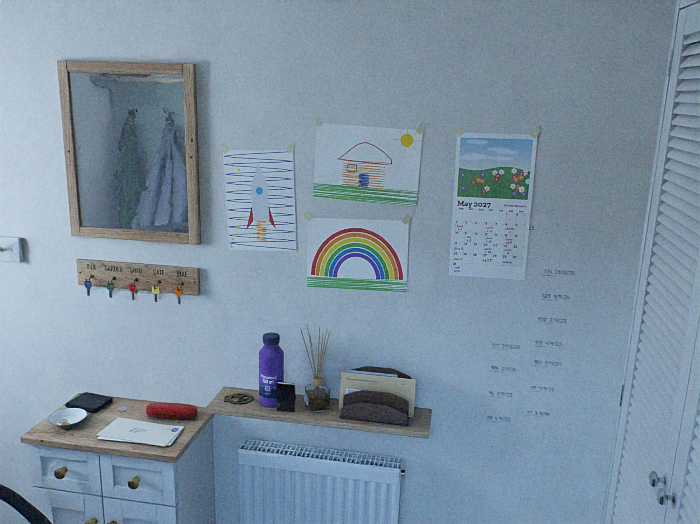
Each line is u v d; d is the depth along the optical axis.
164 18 1.830
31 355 2.189
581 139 1.712
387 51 1.745
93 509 1.938
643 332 1.708
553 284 1.819
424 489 2.049
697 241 1.351
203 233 1.969
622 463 1.792
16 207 2.061
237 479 2.164
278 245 1.934
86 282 2.026
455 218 1.820
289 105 1.828
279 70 1.809
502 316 1.867
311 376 2.022
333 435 2.059
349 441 2.054
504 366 1.903
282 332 2.003
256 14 1.782
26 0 1.889
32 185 2.032
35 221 2.062
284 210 1.904
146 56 1.866
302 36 1.775
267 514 2.058
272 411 1.930
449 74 1.731
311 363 2.011
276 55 1.800
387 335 1.944
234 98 1.851
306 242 1.918
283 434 2.091
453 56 1.718
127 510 1.917
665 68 1.636
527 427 1.937
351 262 1.906
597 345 1.839
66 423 1.967
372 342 1.958
